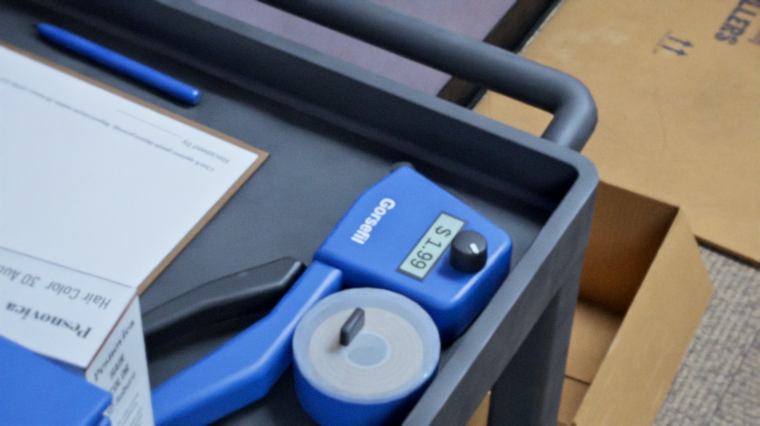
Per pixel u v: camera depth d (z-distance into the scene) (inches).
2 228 38.69
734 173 89.04
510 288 35.74
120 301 28.66
